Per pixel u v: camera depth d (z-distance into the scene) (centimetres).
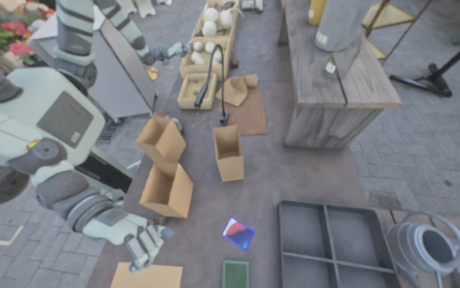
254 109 76.4
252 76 79.1
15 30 249.3
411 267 55.0
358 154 140.6
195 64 88.5
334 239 47.7
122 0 332.0
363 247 46.1
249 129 70.8
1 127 26.6
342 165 58.9
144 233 27.8
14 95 46.0
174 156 63.7
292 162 61.4
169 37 282.9
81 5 50.6
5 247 131.4
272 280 44.7
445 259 53.5
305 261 45.7
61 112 52.5
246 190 57.8
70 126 55.0
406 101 163.6
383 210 71.7
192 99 75.9
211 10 99.8
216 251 49.4
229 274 45.1
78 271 117.5
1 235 136.6
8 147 26.2
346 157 60.3
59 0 50.0
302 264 45.5
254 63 95.0
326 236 45.7
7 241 133.6
